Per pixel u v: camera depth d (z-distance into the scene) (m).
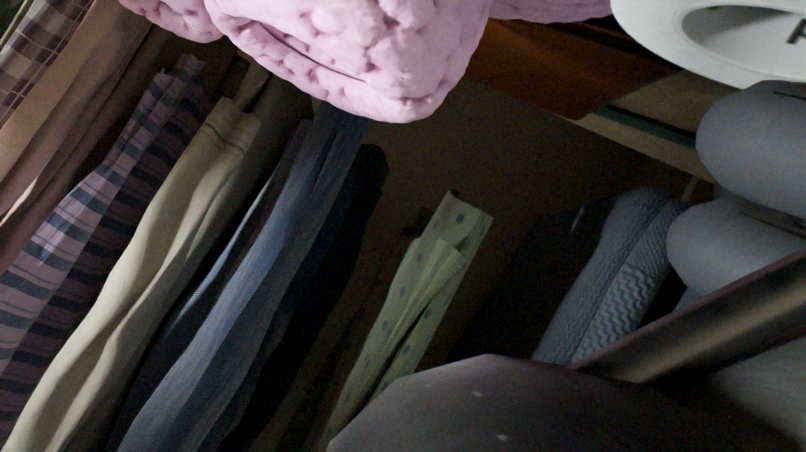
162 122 0.672
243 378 0.532
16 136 0.578
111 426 0.619
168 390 0.514
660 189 0.483
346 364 0.585
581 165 0.919
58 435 0.517
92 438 0.589
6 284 0.554
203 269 0.660
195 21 0.249
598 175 0.910
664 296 0.451
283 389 0.785
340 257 0.784
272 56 0.238
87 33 0.588
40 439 0.514
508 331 0.665
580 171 0.917
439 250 0.466
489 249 0.925
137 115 0.594
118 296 0.517
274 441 0.945
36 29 0.669
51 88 0.582
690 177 0.709
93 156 0.750
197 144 0.539
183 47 0.793
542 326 0.533
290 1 0.178
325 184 0.539
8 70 0.672
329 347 0.953
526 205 0.925
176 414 0.480
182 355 0.543
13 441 0.511
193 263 0.588
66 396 0.522
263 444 0.948
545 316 0.541
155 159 0.719
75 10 0.729
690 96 0.309
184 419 0.477
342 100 0.230
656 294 0.452
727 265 0.086
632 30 0.134
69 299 0.691
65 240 0.574
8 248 0.657
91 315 0.525
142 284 0.525
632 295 0.433
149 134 0.608
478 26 0.190
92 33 0.587
